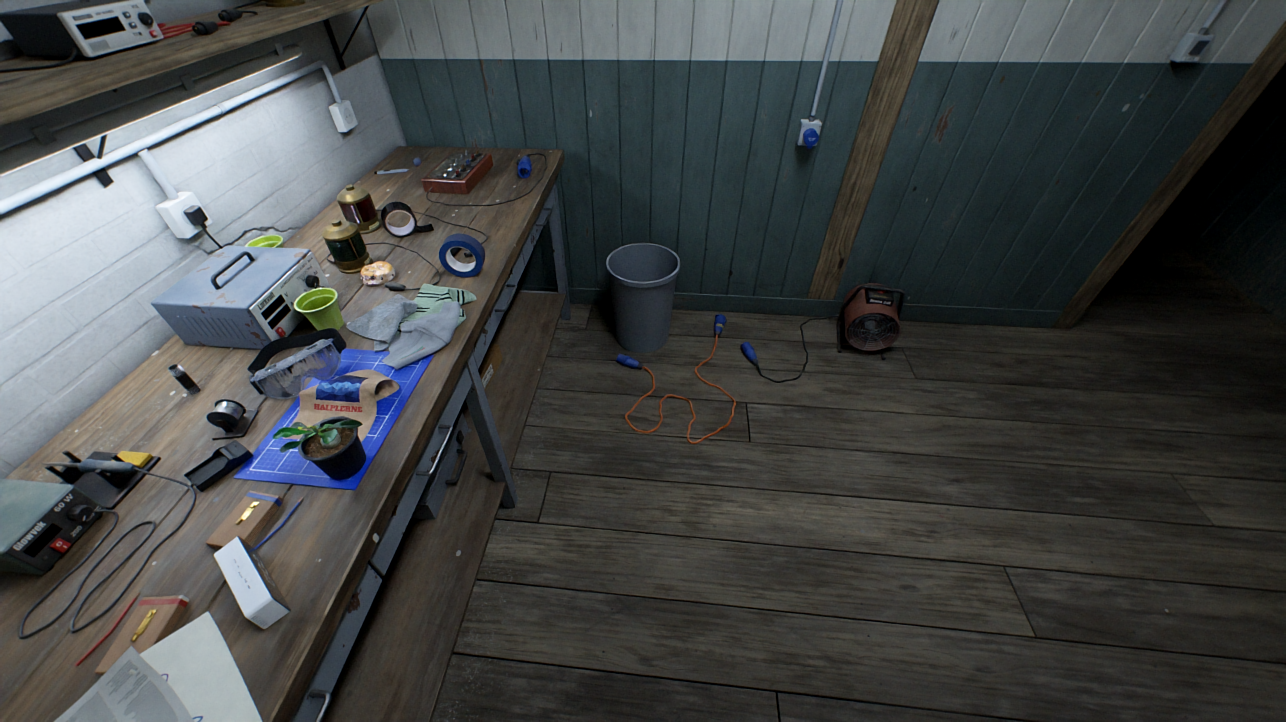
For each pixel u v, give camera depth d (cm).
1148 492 181.4
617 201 228.0
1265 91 264.3
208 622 71.6
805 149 203.1
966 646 145.5
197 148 124.2
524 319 234.5
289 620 71.9
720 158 209.3
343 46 175.2
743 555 166.8
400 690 124.6
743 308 262.0
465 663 144.5
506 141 214.1
